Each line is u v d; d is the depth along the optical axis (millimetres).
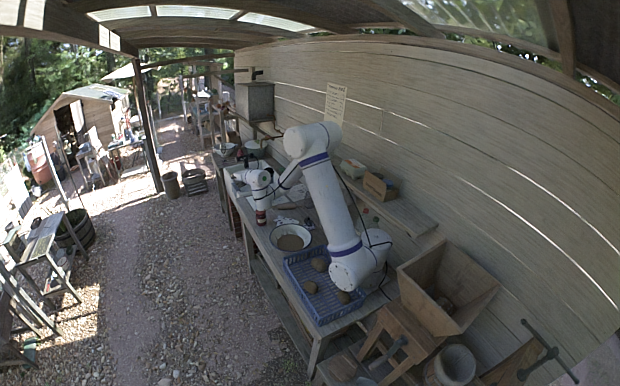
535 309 618
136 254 2464
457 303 841
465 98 719
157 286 2166
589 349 351
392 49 917
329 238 1031
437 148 918
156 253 2524
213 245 2691
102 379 1279
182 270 2354
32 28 190
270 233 1458
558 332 508
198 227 2937
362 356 1106
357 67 1160
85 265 2220
